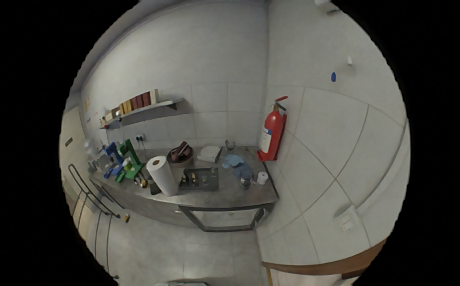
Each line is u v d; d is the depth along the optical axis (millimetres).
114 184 427
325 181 251
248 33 429
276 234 538
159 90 622
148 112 707
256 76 665
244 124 903
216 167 756
